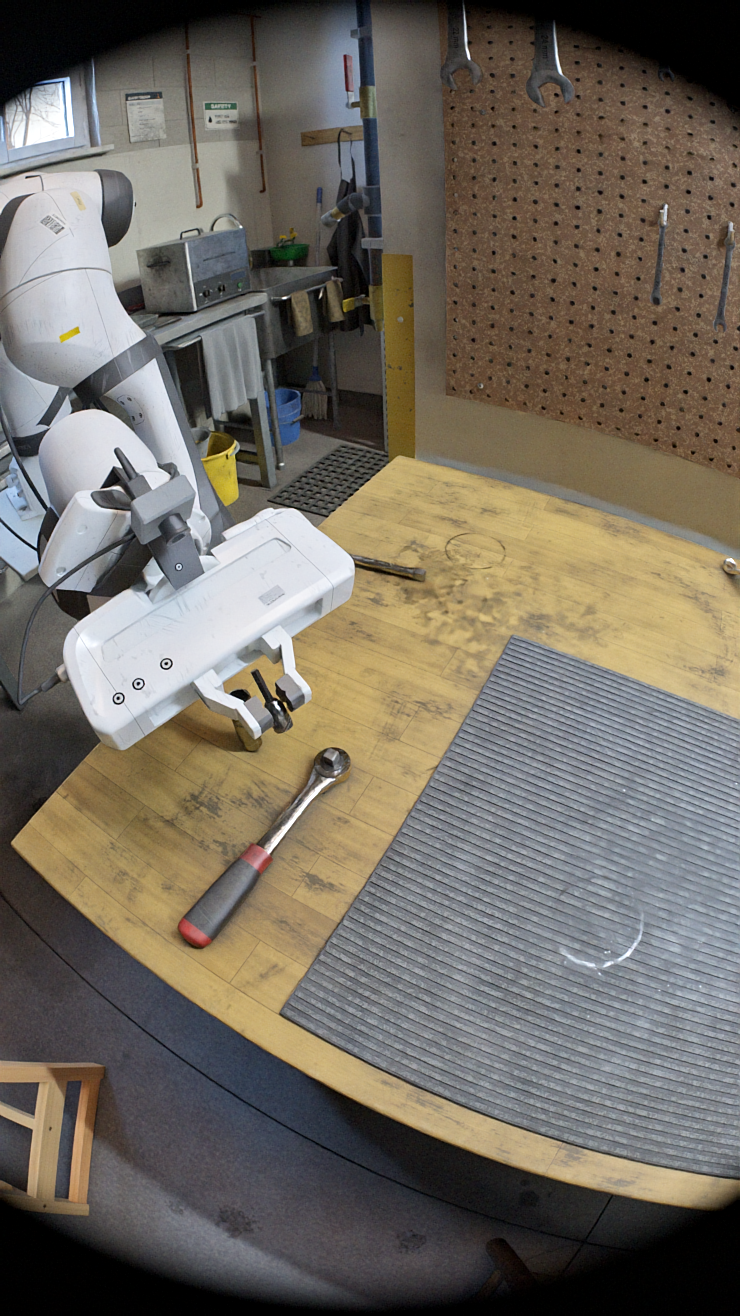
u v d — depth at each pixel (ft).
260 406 7.502
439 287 2.196
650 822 1.435
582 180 1.508
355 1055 1.076
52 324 1.191
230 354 6.207
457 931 1.276
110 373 1.380
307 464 8.942
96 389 1.404
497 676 1.828
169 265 5.490
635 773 1.546
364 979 1.204
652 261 1.608
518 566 2.225
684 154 1.222
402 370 2.579
